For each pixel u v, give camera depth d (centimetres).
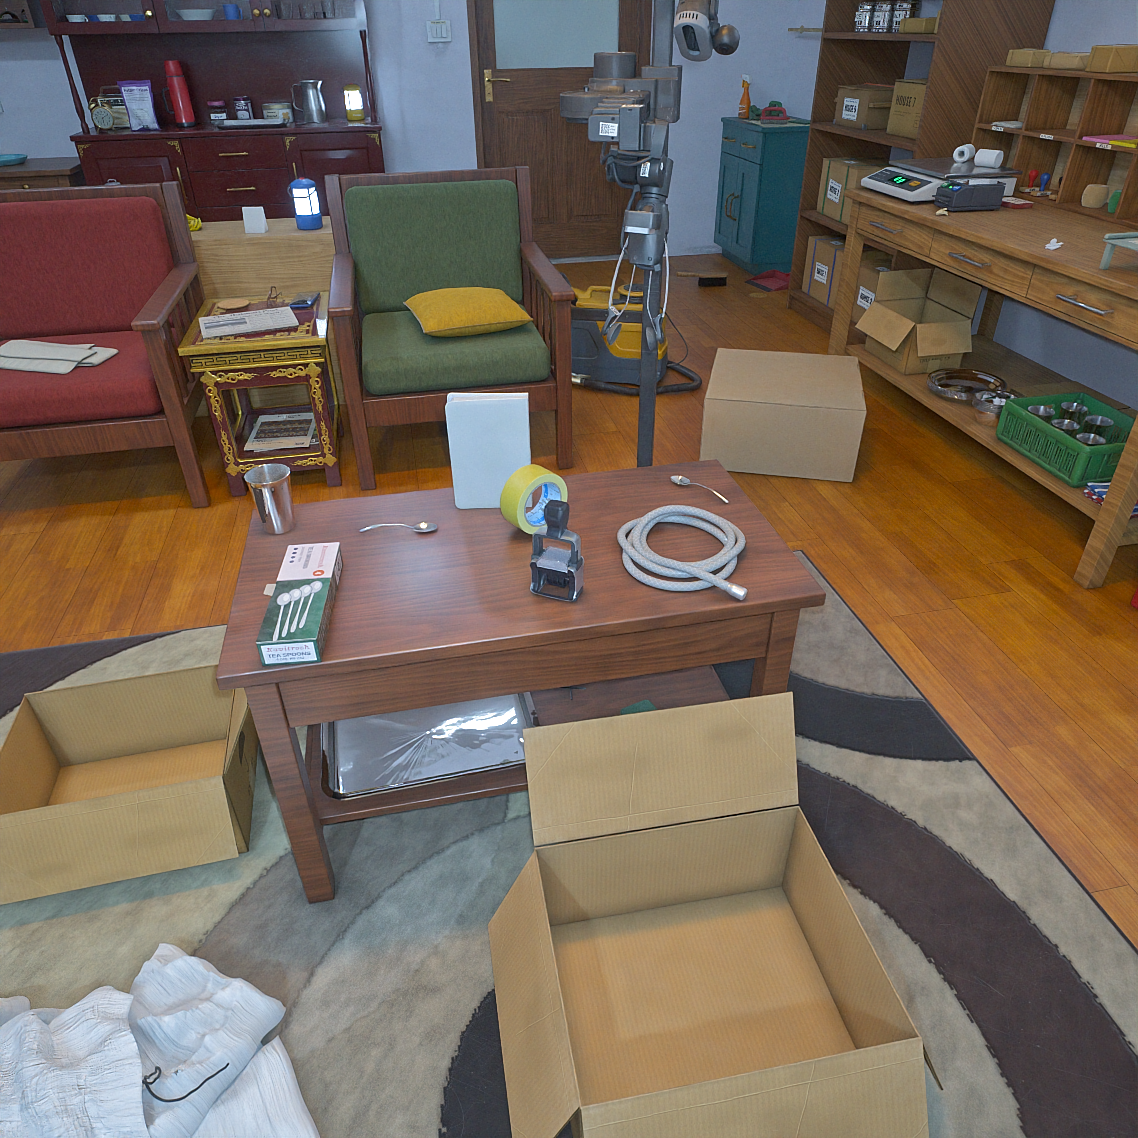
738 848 138.3
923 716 182.2
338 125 428.3
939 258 266.2
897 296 325.6
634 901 141.1
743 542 135.4
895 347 304.5
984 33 301.3
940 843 154.2
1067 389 292.4
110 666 199.9
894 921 141.1
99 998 120.5
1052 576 228.3
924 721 180.9
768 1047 123.7
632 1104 98.7
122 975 134.7
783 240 485.1
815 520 255.3
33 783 159.6
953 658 199.7
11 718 185.3
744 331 410.0
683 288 476.7
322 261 307.9
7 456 246.1
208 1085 113.4
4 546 248.4
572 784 128.9
